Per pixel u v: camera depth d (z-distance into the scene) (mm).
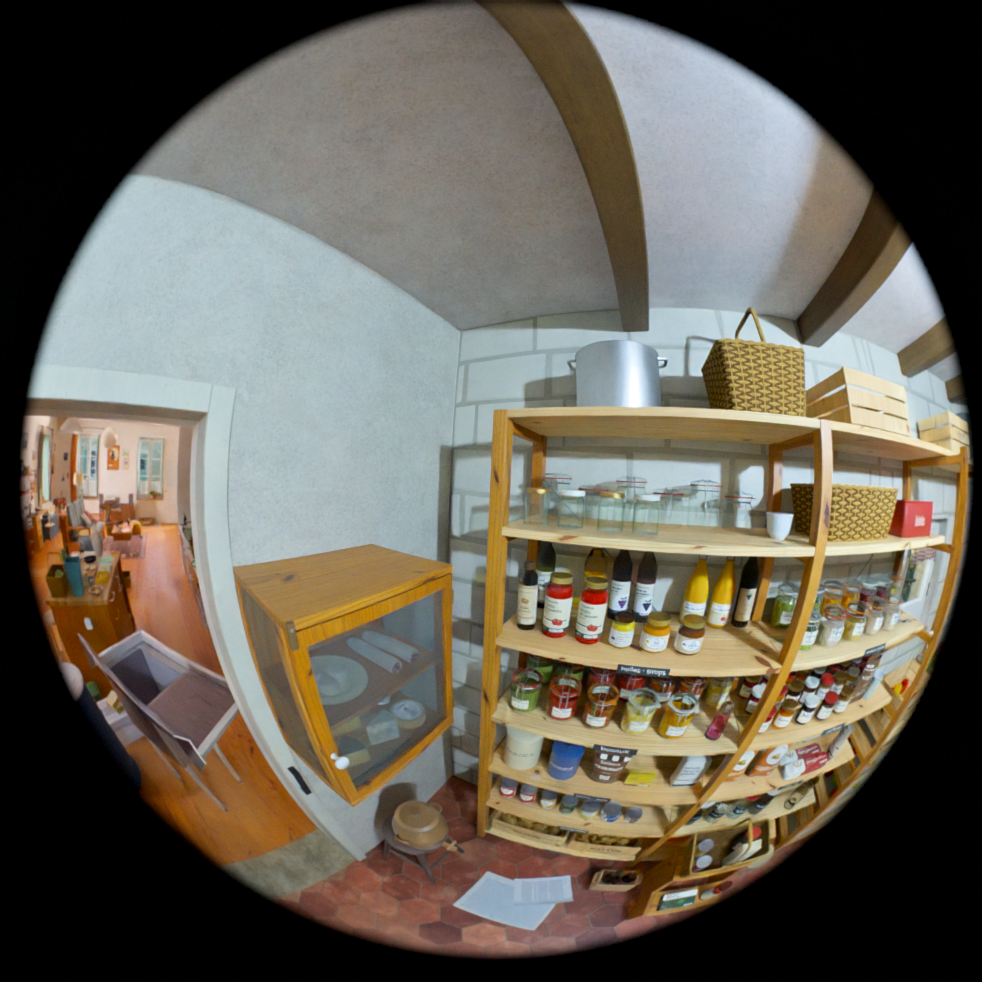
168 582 2503
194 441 516
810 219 200
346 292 708
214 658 1656
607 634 774
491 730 773
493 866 549
